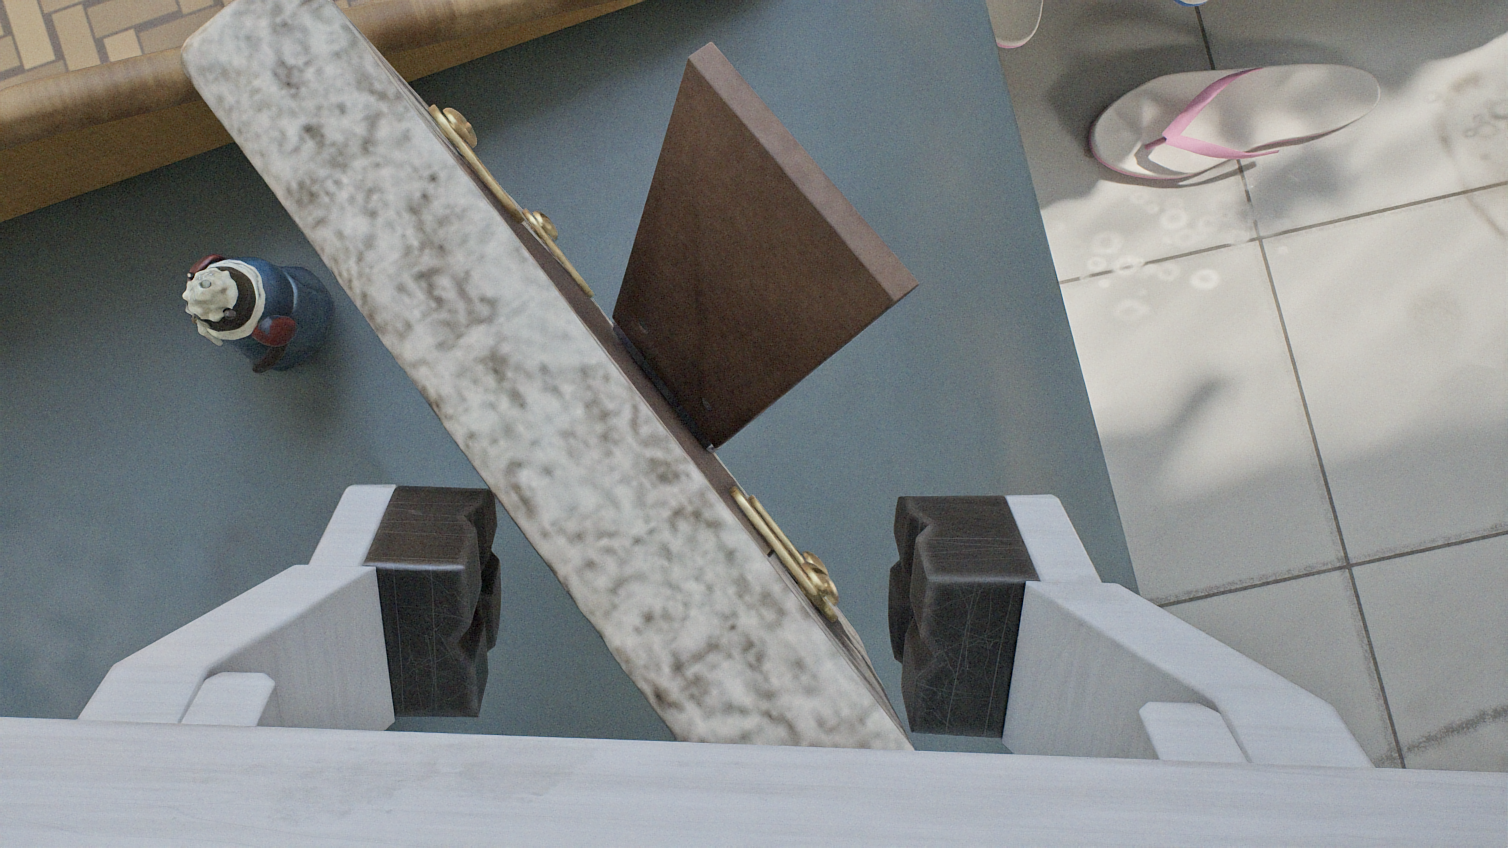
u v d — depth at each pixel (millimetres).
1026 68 1132
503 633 285
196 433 292
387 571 114
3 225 297
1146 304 1114
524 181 291
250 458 291
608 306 288
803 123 288
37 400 294
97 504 292
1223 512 1100
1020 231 284
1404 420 1096
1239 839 69
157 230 295
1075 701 105
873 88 288
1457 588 1086
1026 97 1131
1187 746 87
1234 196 1116
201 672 98
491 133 292
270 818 74
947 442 282
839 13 289
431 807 74
